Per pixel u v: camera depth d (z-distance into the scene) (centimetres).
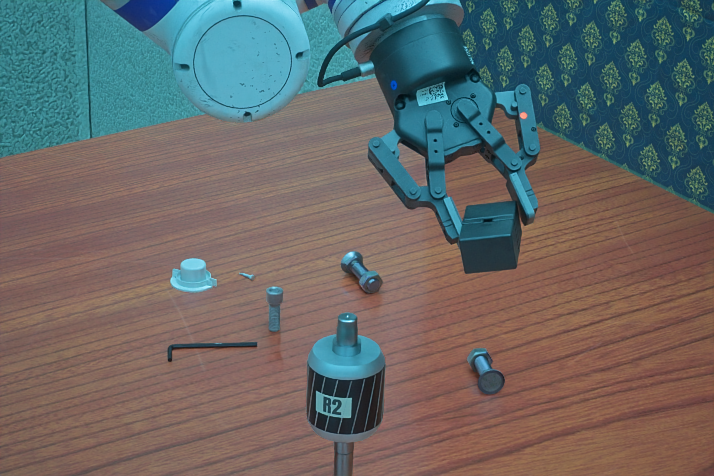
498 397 172.8
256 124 236.3
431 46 135.5
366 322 186.2
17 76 357.7
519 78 239.2
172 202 212.6
